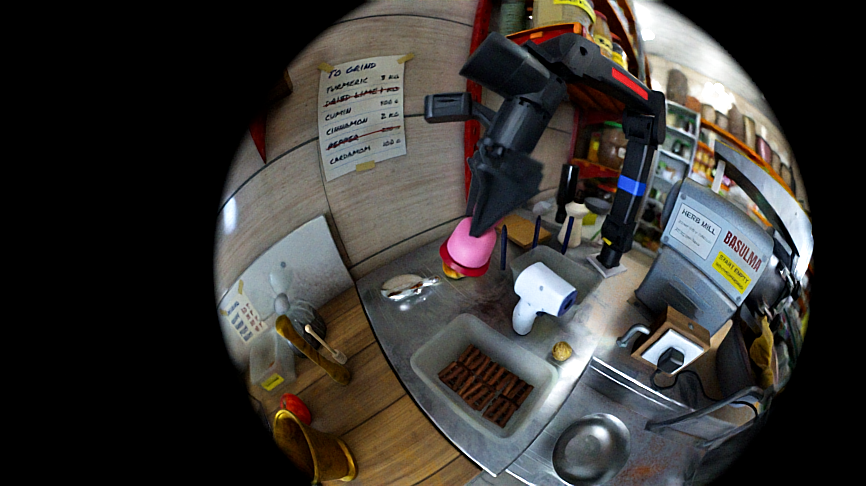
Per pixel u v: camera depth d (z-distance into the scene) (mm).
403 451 123
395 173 346
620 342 289
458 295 371
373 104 207
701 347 159
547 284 205
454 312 336
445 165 443
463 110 128
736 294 154
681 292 270
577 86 476
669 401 186
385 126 261
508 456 147
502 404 203
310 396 116
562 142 819
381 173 318
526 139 158
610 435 216
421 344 273
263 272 118
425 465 115
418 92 266
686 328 184
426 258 461
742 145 564
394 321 299
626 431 195
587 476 148
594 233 687
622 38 253
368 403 165
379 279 381
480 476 482
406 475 91
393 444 127
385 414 162
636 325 258
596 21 172
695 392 174
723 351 191
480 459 140
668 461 118
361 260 366
